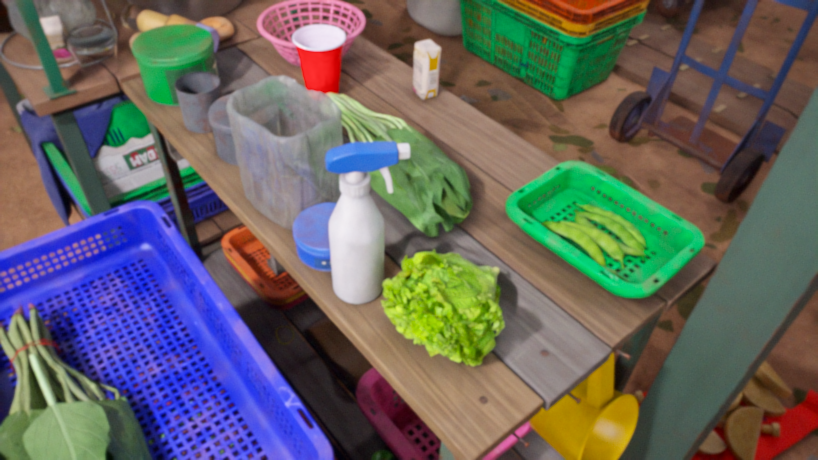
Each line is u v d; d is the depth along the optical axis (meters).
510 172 1.060
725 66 2.082
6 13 1.361
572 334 0.818
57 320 0.896
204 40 1.163
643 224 0.947
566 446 0.928
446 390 0.752
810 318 1.810
